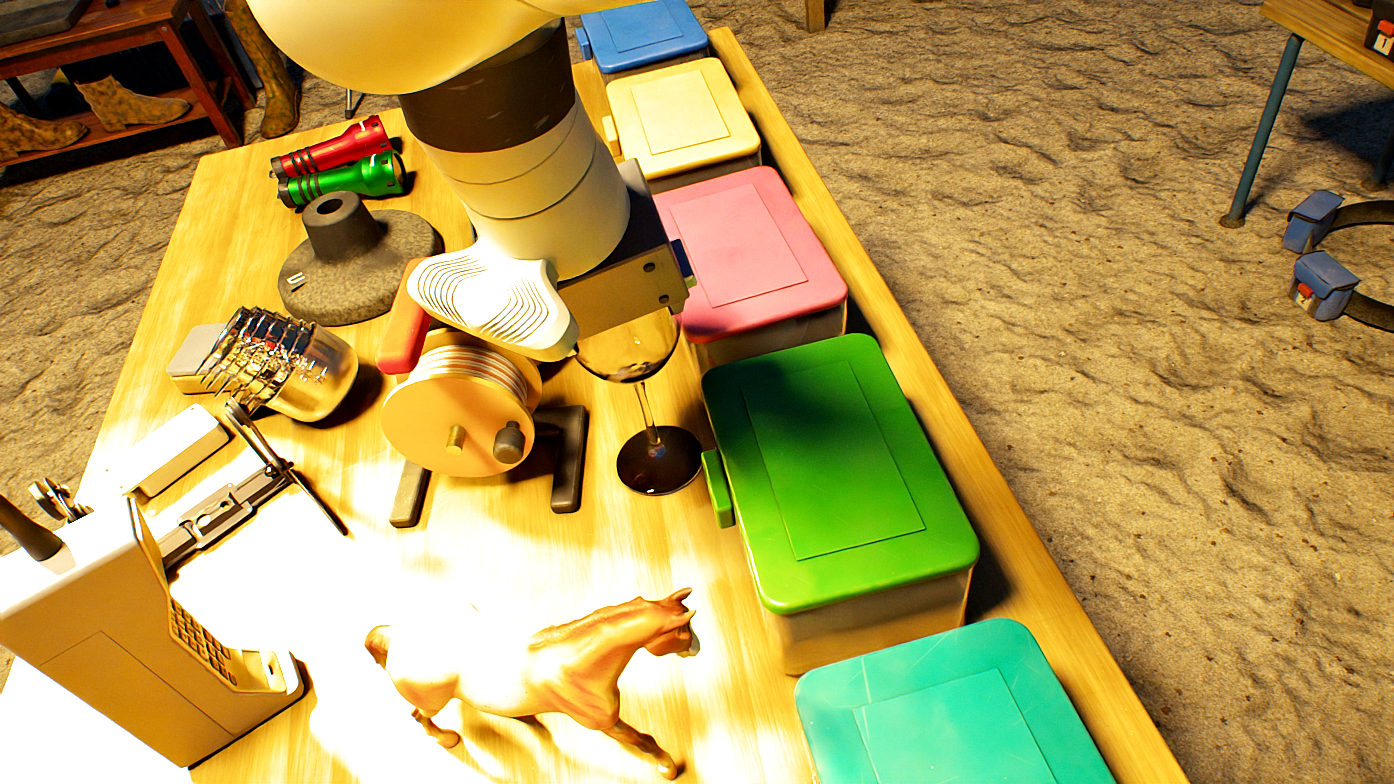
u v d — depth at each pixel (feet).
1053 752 1.368
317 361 2.444
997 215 6.585
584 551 2.132
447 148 1.142
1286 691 3.939
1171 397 5.166
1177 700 3.986
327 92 9.995
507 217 1.273
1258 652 4.076
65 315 7.642
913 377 2.355
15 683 2.126
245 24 9.051
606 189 1.338
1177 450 4.906
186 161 9.344
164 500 2.478
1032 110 7.486
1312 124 6.748
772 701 1.801
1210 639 4.152
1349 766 3.694
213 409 2.719
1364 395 4.964
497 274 1.368
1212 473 4.770
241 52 9.993
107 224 8.657
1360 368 5.097
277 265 3.227
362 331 2.873
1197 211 6.263
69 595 1.514
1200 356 5.345
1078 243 6.227
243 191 3.658
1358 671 3.950
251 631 2.123
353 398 2.652
